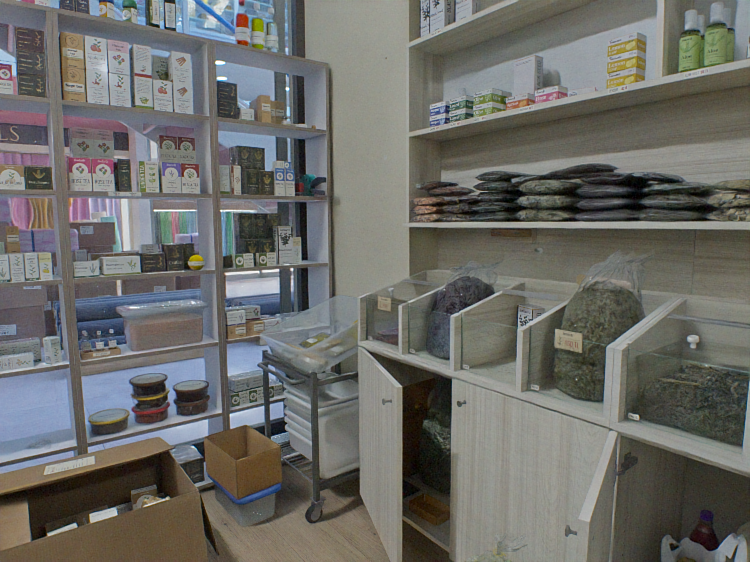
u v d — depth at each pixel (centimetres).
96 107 184.3
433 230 217.0
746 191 117.9
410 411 211.5
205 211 222.3
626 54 130.2
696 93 131.0
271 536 191.5
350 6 229.7
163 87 199.6
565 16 161.9
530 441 132.8
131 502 182.4
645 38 130.2
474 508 151.2
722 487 134.7
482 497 148.2
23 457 179.5
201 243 230.0
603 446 116.0
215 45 210.9
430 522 178.5
